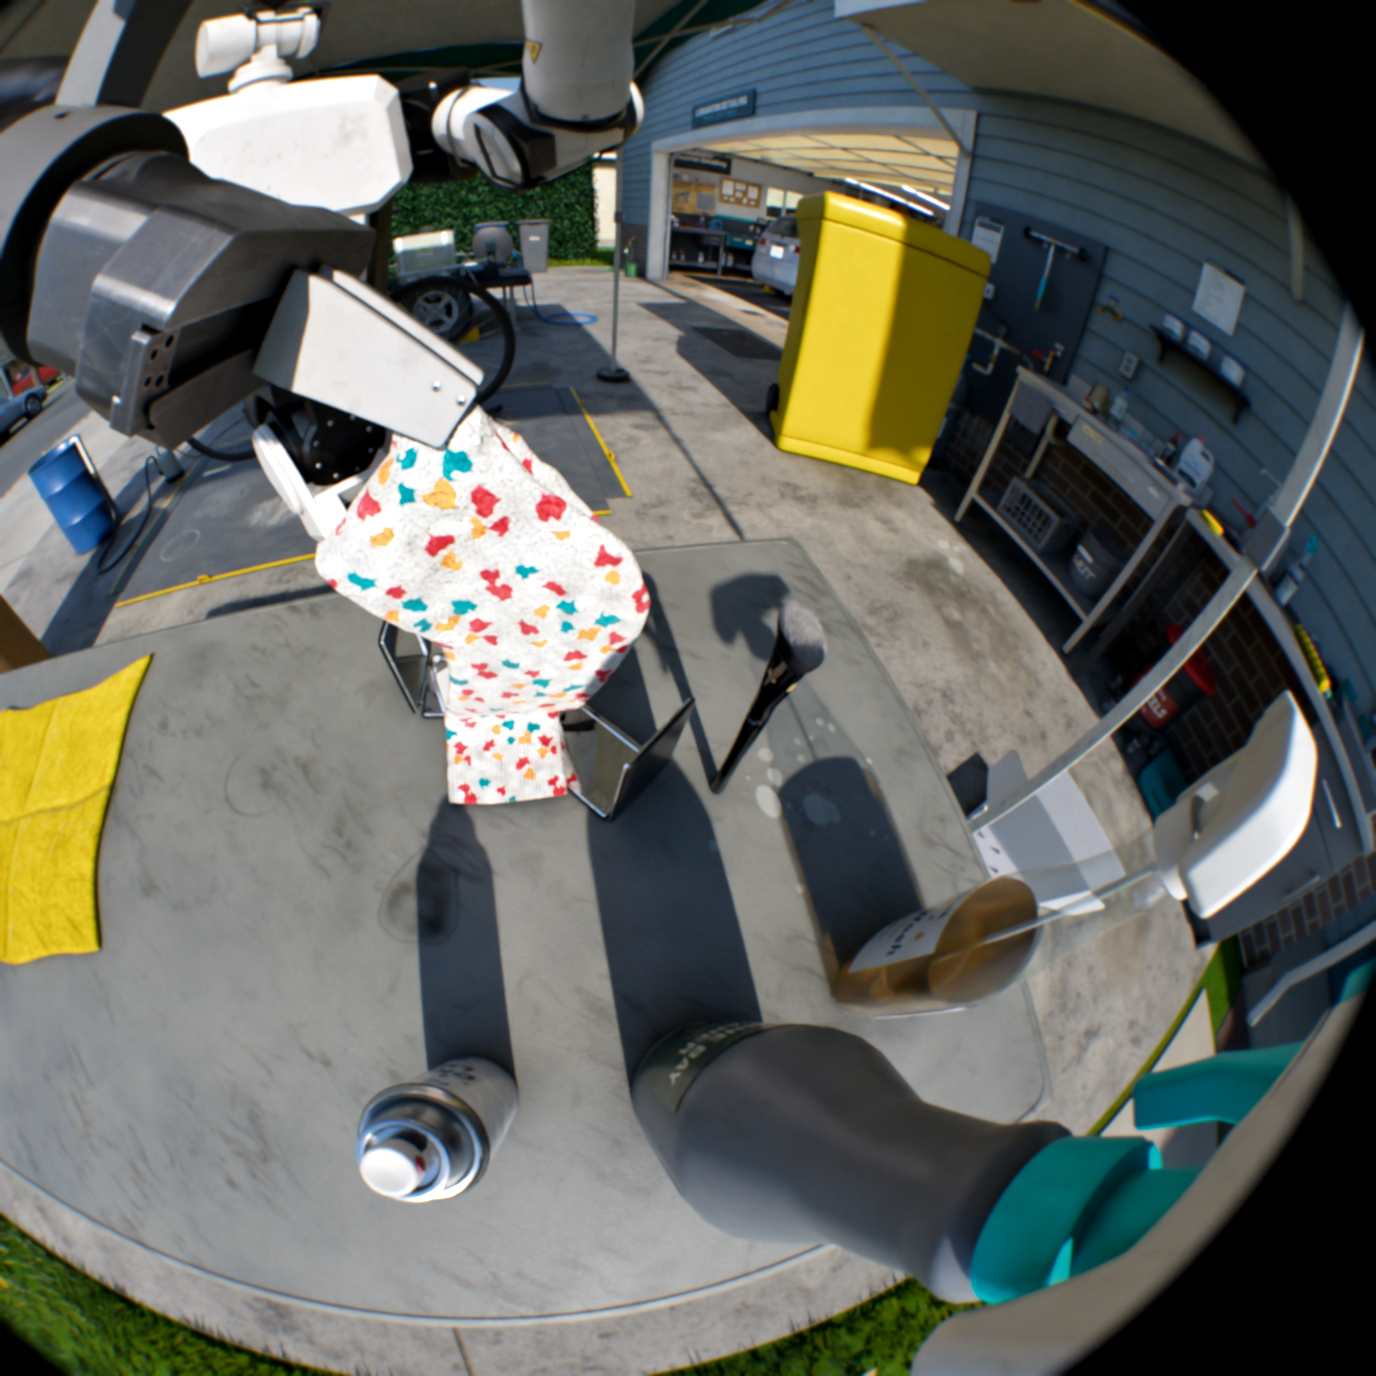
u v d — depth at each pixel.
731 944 0.262
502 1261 0.136
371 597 0.166
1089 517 1.365
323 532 0.490
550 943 0.267
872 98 1.284
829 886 0.279
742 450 2.154
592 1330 0.334
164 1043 0.198
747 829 0.309
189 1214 0.116
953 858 0.279
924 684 1.281
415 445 0.131
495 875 0.294
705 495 1.881
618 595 0.189
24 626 1.107
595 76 0.151
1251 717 0.566
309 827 0.310
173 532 1.895
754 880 0.286
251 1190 0.144
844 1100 0.080
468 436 0.126
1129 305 0.713
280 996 0.235
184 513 1.999
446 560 0.162
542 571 0.176
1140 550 0.901
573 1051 0.225
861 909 0.266
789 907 0.273
